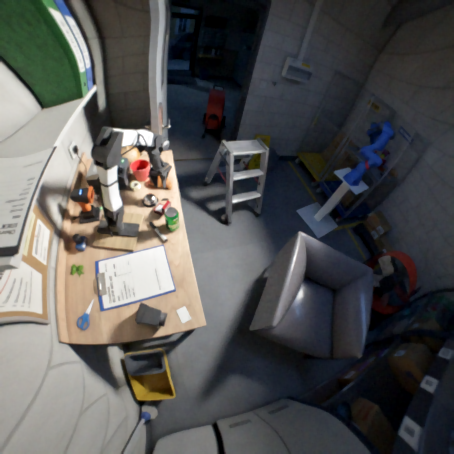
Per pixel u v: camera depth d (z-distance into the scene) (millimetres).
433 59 1244
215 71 4976
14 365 310
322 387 1127
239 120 2206
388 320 1700
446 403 585
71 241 741
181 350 1302
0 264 190
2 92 367
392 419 754
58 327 476
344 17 1221
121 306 648
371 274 1175
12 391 310
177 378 1167
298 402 986
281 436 585
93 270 699
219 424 866
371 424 643
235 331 1464
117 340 574
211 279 1688
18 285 332
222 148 1684
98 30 940
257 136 2203
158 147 776
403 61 1386
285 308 957
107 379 682
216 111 2525
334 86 2021
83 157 984
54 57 391
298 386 1240
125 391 809
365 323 955
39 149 351
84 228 794
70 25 398
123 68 1305
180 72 4818
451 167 1212
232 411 1058
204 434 791
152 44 683
